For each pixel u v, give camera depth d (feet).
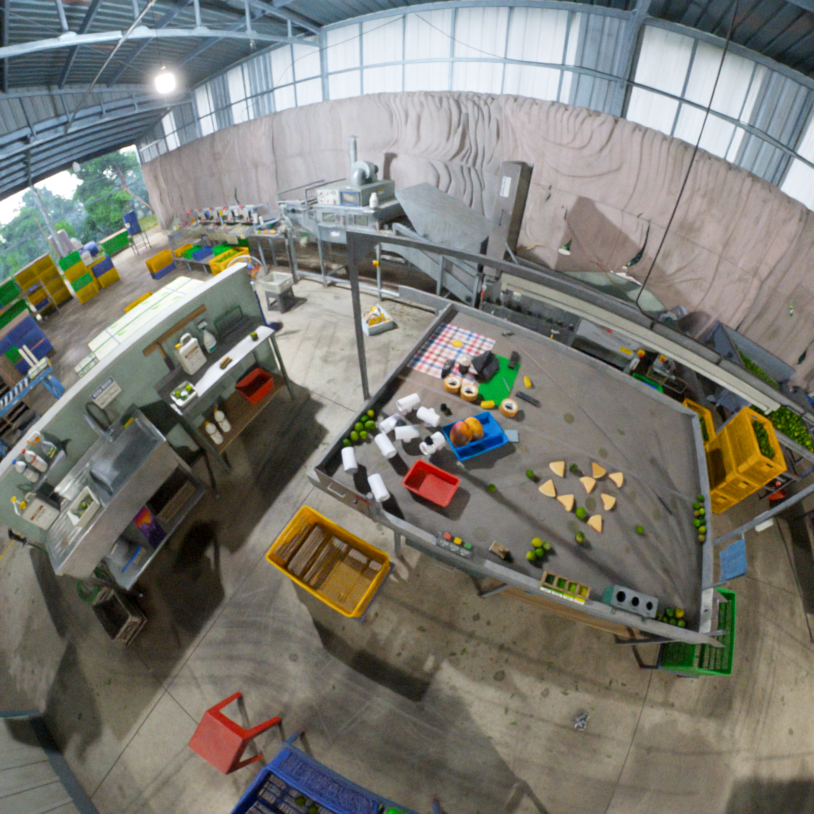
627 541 4.475
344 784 2.651
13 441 7.625
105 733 2.609
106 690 3.334
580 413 6.473
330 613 5.693
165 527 5.968
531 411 6.493
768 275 6.714
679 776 2.224
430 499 4.985
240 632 5.148
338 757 3.532
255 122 13.269
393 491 5.287
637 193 8.382
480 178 11.492
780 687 2.611
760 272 6.943
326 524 5.952
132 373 5.360
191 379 6.435
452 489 5.301
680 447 5.788
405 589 6.133
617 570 4.149
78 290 15.838
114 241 25.760
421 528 4.852
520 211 10.127
